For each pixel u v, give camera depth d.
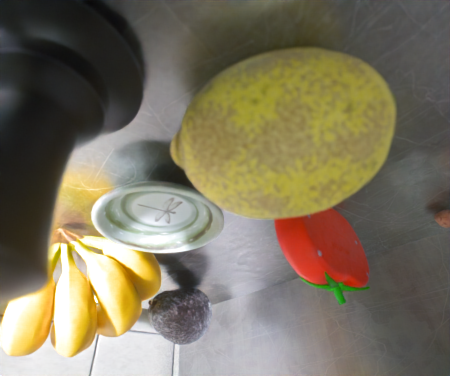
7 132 0.081
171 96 0.146
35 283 0.073
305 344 0.341
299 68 0.094
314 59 0.096
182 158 0.124
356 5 0.116
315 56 0.098
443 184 0.224
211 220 0.220
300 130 0.091
